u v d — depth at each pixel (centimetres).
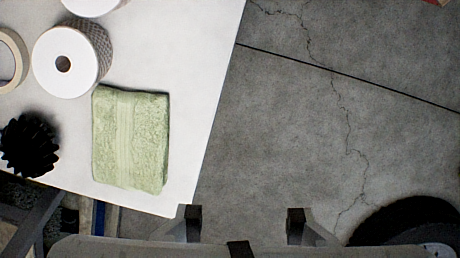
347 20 136.8
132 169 60.5
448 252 159.9
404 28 136.8
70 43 48.0
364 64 143.6
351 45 140.7
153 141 58.3
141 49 55.0
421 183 165.6
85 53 48.6
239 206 172.7
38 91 58.2
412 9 133.5
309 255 18.2
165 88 57.5
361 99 149.7
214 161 163.3
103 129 57.6
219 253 18.3
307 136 157.2
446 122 152.4
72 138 61.5
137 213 176.4
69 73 49.8
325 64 144.3
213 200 171.7
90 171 64.1
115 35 54.2
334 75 146.0
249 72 146.7
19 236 59.1
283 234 179.0
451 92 146.6
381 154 159.8
